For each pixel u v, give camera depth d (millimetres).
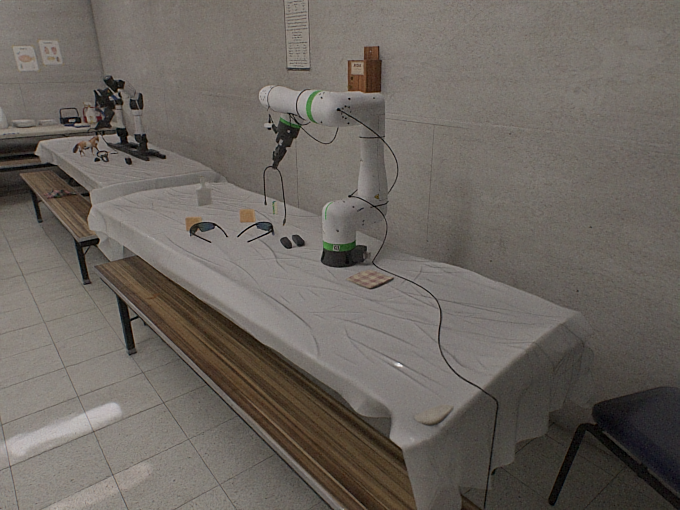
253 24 3387
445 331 1491
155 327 2118
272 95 2025
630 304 1810
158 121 5357
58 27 6144
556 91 1841
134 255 2891
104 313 3148
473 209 2269
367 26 2533
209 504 1802
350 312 1606
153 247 2218
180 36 4381
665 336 1741
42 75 6182
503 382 1274
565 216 1926
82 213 3677
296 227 2409
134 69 5573
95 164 3858
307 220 2504
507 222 2141
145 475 1929
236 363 1865
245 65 3603
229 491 1854
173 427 2175
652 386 1818
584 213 1864
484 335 1469
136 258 2849
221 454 2025
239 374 1801
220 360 1885
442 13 2156
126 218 2532
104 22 6030
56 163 4471
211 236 2299
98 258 4011
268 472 1936
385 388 1228
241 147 3959
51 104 6326
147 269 2700
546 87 1867
